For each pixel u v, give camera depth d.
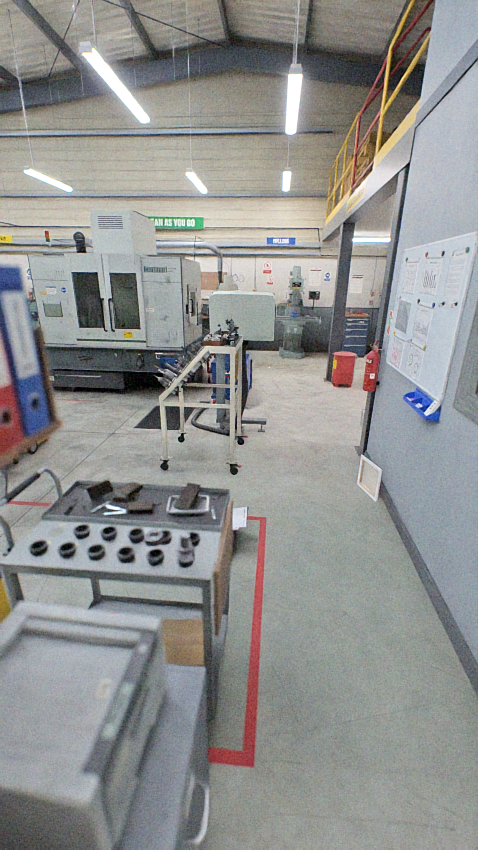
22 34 6.941
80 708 0.767
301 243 8.948
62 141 8.721
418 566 2.414
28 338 0.735
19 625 0.906
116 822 0.715
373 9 6.397
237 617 2.083
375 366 3.454
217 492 1.705
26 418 0.742
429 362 2.400
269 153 8.441
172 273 5.195
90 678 0.824
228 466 3.768
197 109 8.269
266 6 6.715
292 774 1.427
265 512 3.030
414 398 2.645
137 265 5.157
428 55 2.715
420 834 1.280
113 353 5.688
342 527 2.861
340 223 6.274
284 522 2.908
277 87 8.005
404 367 2.855
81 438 4.370
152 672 0.878
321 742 1.527
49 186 9.087
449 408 2.123
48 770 0.641
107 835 0.681
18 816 0.644
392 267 3.385
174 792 0.812
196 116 8.307
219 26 7.352
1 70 7.730
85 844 0.650
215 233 9.130
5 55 7.471
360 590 2.280
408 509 2.667
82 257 5.185
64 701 0.778
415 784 1.406
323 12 6.668
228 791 1.377
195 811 1.013
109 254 5.138
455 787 1.400
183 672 1.059
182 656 1.566
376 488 3.177
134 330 5.489
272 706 1.652
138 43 7.556
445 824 1.305
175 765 0.857
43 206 9.260
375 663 1.846
